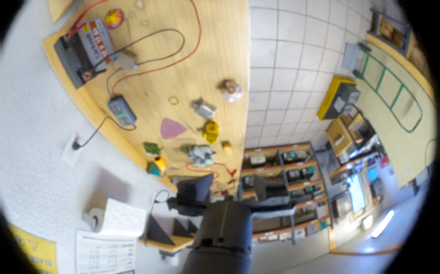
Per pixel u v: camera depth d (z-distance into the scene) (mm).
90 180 352
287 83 1273
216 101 413
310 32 777
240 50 282
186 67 323
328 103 1272
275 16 749
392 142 413
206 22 231
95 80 325
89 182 344
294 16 703
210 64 316
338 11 470
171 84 364
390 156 425
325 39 775
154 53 286
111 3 152
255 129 1912
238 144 601
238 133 537
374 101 702
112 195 455
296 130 1909
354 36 581
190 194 161
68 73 166
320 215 1529
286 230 1262
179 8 201
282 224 1638
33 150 119
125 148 595
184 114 460
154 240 581
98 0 129
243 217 105
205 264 55
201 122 491
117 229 308
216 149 639
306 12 635
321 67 1034
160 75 339
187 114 460
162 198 934
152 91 381
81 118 346
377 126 684
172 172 926
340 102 1123
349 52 758
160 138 581
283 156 2177
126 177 588
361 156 1348
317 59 975
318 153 2392
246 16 214
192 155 638
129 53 263
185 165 806
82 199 282
